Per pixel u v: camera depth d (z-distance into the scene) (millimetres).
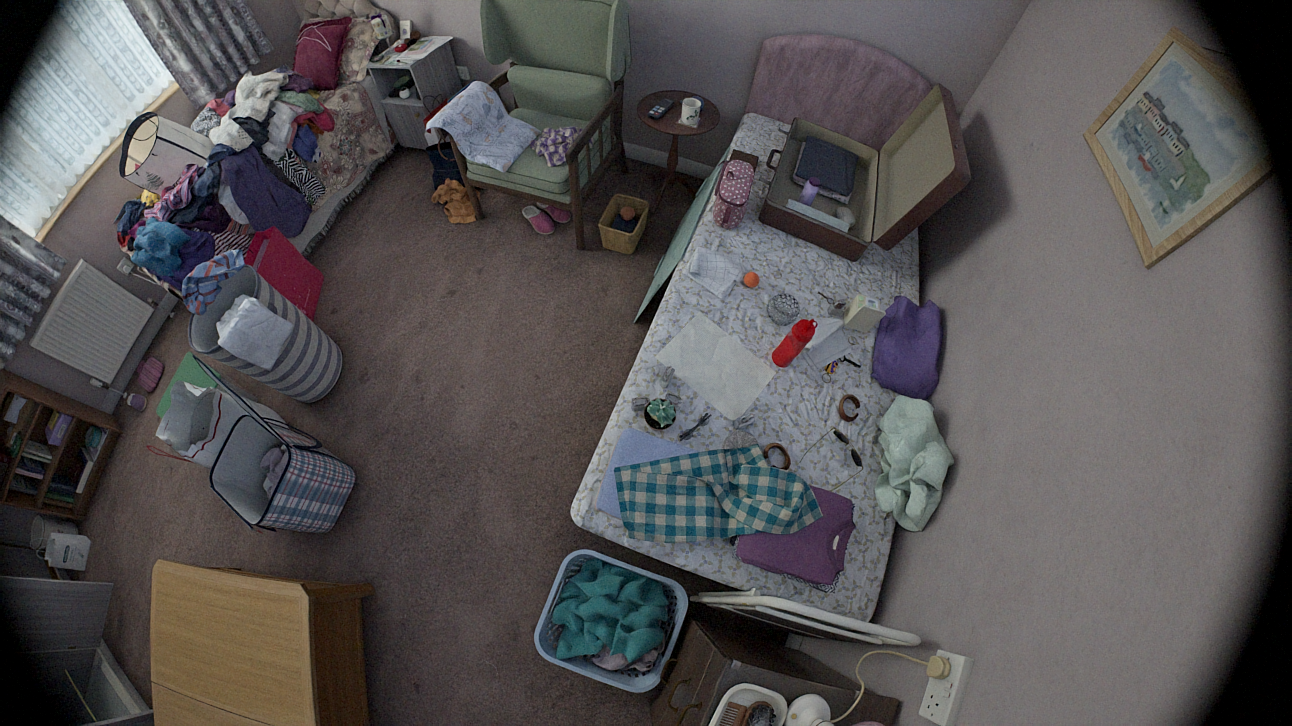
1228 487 211
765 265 1311
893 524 981
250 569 1325
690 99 1574
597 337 1816
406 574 1389
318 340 1539
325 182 1909
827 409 1111
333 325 1826
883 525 978
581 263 1978
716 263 1285
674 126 1621
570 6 1312
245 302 1107
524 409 1677
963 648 585
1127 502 371
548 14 1369
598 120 1538
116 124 1119
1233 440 218
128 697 868
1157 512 312
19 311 832
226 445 1149
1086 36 538
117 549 1241
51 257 972
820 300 1262
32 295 913
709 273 1276
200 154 1314
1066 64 631
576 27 1400
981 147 1084
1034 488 588
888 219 1278
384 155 2257
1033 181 785
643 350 1193
